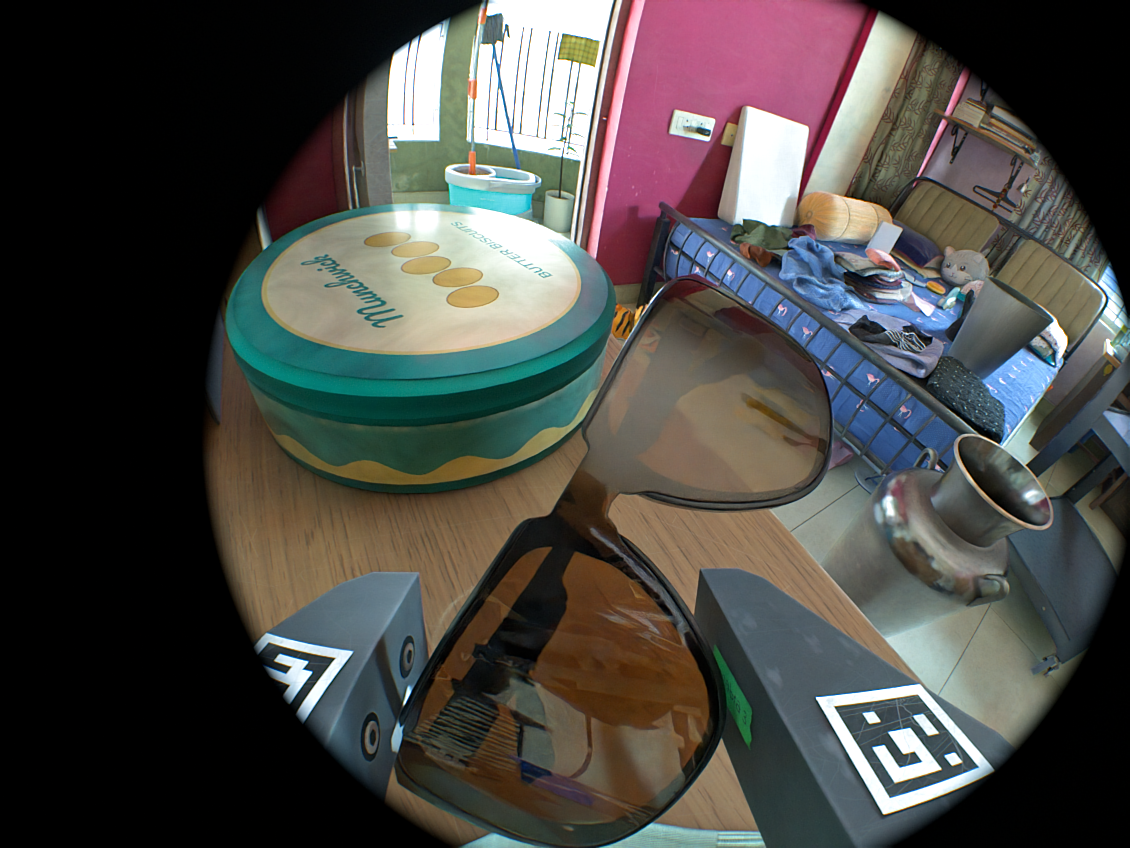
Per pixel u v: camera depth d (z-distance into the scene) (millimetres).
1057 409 2197
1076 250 2067
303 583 136
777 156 1771
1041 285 2086
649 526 198
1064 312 2017
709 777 131
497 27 1745
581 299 204
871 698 62
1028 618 1241
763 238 1606
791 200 1955
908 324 1313
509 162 2226
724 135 1623
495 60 1837
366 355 139
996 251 2449
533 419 179
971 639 1133
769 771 59
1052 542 1260
